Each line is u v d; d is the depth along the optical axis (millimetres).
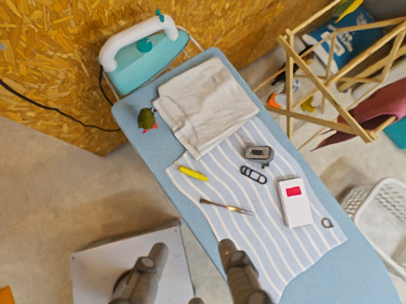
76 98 723
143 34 482
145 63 543
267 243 536
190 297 1005
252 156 536
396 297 544
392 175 1564
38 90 597
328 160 1538
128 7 544
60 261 1266
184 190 540
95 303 965
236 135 579
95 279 981
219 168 558
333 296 530
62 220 1304
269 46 1525
